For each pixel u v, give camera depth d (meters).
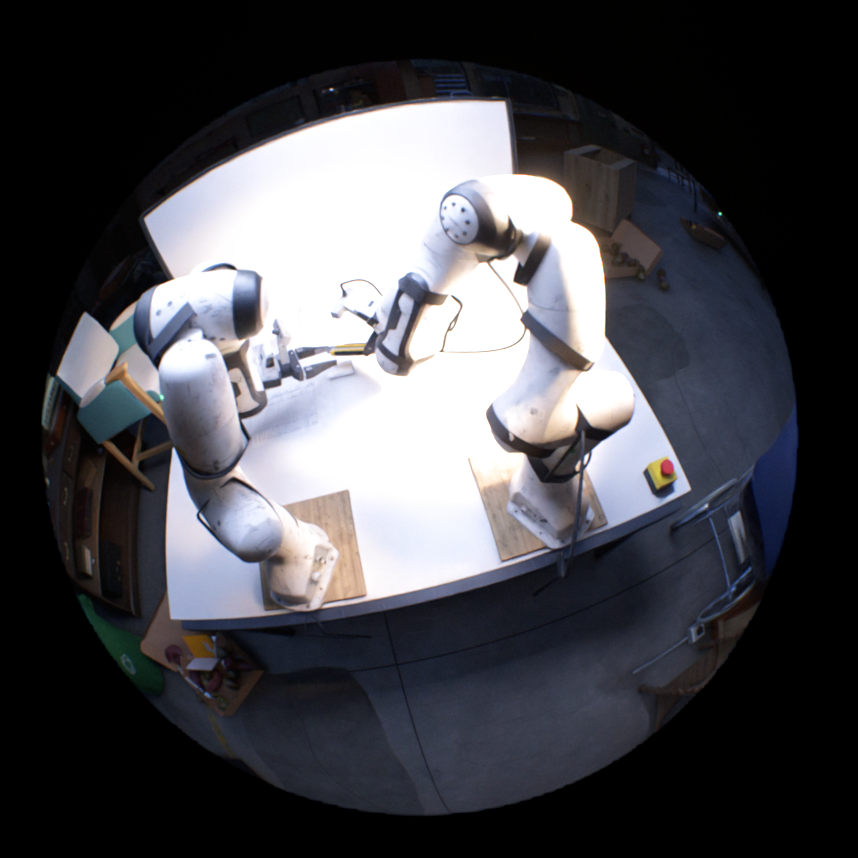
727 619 0.990
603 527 0.803
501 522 0.841
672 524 1.335
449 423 1.010
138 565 1.772
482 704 1.254
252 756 1.104
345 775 1.078
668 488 0.814
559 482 0.695
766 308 2.156
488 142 1.066
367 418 1.056
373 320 0.832
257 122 3.156
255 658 1.456
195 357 0.384
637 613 1.326
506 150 1.104
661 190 3.573
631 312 2.217
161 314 0.378
